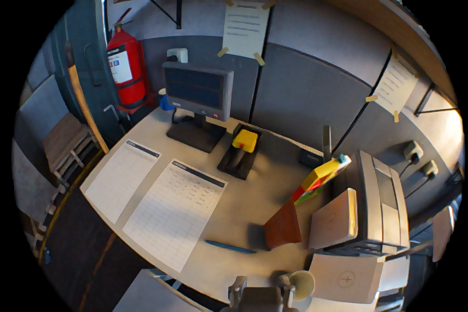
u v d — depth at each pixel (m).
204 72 0.362
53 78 0.761
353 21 0.212
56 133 0.906
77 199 0.989
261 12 0.311
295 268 0.310
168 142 0.530
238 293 0.110
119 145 0.494
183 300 0.248
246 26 0.364
